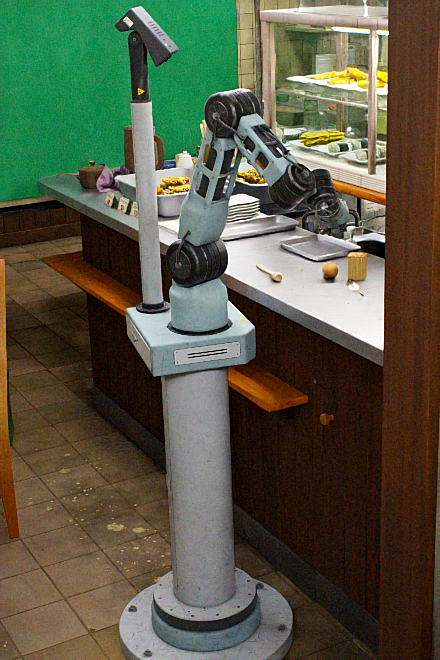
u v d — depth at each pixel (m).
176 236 3.351
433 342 2.104
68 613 3.149
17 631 3.075
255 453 3.311
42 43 4.237
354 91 3.140
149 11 4.410
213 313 2.665
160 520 3.638
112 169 4.392
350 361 2.744
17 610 3.173
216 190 2.553
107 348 4.280
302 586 3.198
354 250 3.079
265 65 3.419
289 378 3.037
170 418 2.755
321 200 2.419
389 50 2.039
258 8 3.390
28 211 4.417
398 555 2.340
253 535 3.425
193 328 2.666
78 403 4.595
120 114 4.471
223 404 2.754
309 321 2.620
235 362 2.678
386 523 2.358
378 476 2.730
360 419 2.754
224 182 2.553
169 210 3.574
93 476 3.957
